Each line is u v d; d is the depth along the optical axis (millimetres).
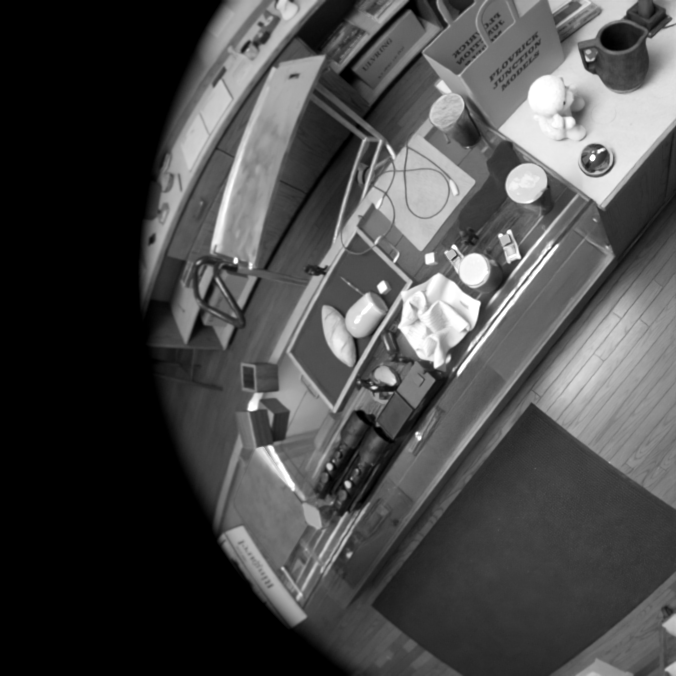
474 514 1764
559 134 996
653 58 1067
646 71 991
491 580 1709
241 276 1772
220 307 1691
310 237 1974
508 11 921
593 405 1841
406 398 860
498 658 1624
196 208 1209
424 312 878
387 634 1630
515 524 1756
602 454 1810
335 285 955
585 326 1889
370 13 1604
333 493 836
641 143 1032
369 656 1587
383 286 930
